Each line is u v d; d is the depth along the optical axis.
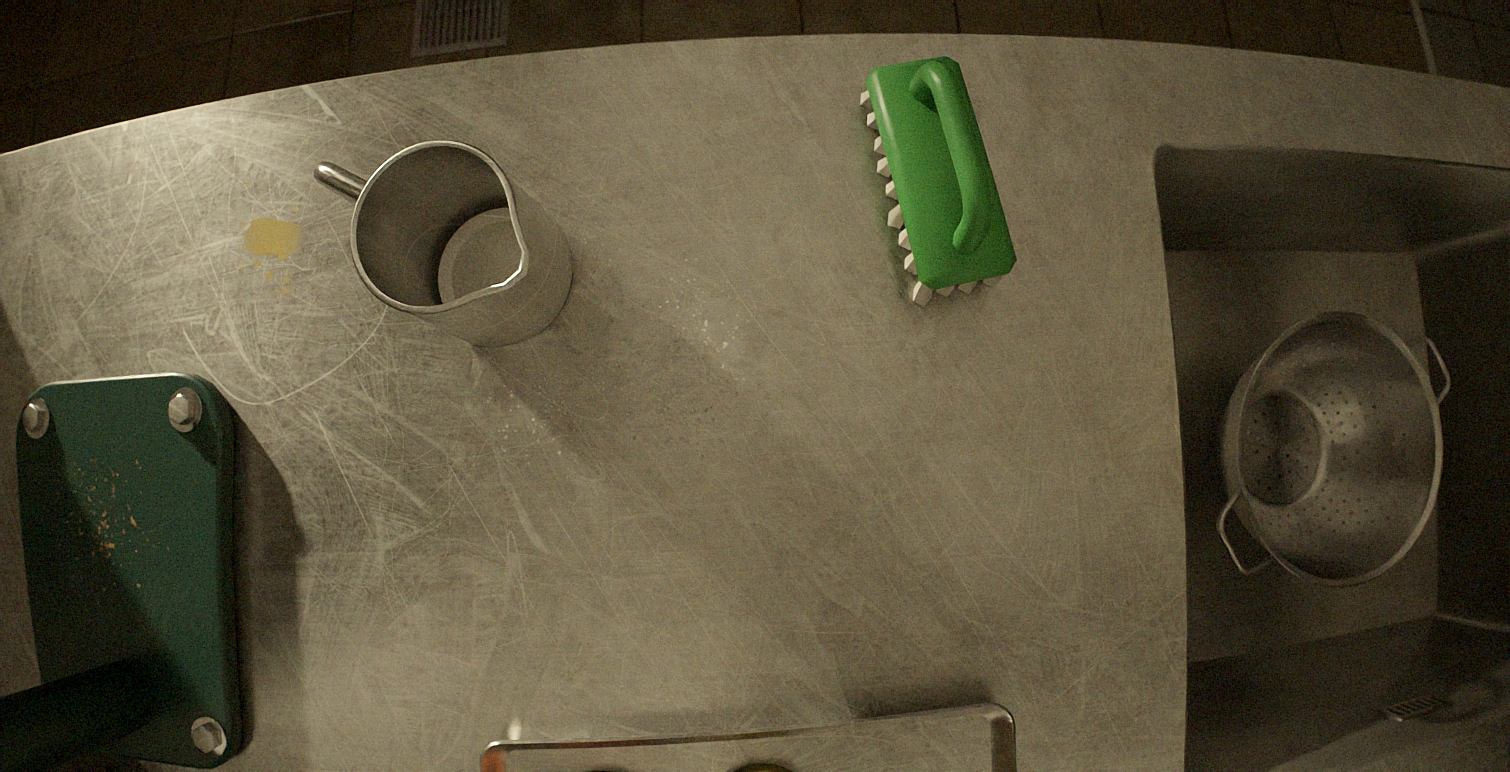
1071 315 0.441
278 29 1.386
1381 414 0.640
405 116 0.447
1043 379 0.438
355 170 0.445
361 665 0.424
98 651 0.406
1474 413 0.647
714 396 0.436
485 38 1.400
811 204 0.444
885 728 0.419
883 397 0.437
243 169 0.445
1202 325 0.714
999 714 0.416
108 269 0.440
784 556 0.430
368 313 0.439
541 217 0.382
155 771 0.416
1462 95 0.456
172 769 0.417
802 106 0.449
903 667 0.426
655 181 0.445
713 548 0.431
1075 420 0.437
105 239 0.441
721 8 1.389
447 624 0.426
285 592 0.426
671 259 0.442
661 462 0.434
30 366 0.435
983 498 0.433
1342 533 0.639
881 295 0.441
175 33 1.386
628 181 0.445
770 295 0.441
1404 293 0.718
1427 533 0.699
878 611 0.429
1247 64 0.454
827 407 0.436
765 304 0.440
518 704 0.423
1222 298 0.716
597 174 0.445
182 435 0.417
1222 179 0.509
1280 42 1.398
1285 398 0.689
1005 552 0.431
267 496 0.430
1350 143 0.451
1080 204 0.446
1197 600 0.695
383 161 0.445
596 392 0.436
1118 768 0.422
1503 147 0.454
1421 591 0.695
